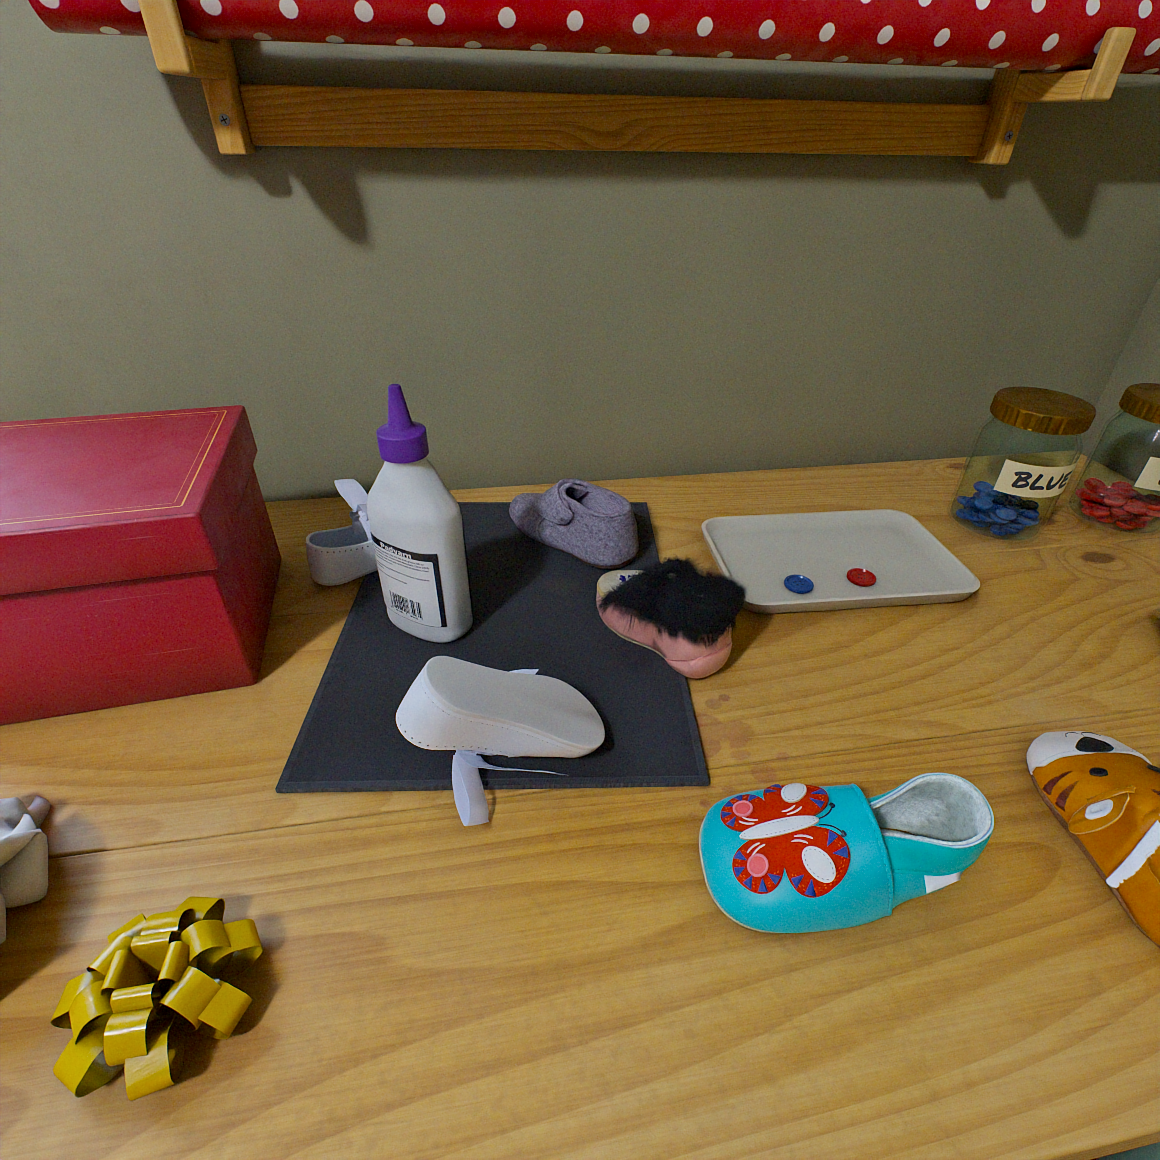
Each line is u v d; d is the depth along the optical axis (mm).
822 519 598
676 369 633
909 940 303
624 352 614
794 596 512
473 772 357
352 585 519
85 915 305
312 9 371
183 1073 256
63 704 398
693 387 647
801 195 562
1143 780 330
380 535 421
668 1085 256
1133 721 417
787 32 416
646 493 655
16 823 328
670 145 512
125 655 390
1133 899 309
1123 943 304
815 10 409
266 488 630
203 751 384
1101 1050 269
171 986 273
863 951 299
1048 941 304
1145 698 434
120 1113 246
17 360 531
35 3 352
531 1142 241
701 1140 243
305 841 338
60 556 342
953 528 610
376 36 390
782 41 421
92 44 433
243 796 359
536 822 350
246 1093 251
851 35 423
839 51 433
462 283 556
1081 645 477
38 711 397
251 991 280
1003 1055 267
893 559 558
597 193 534
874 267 609
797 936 304
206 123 466
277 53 451
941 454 747
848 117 522
